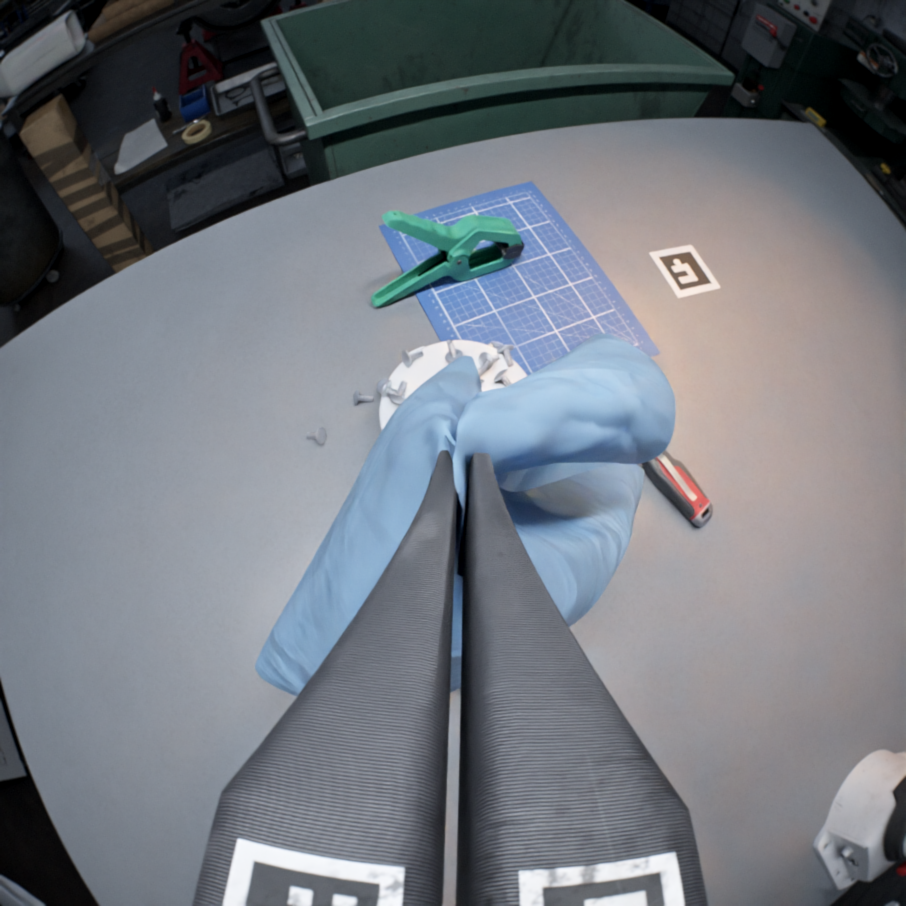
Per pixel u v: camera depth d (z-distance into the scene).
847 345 0.560
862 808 0.311
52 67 0.772
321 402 0.514
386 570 0.061
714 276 0.583
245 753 0.395
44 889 0.764
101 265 1.632
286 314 0.550
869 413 0.526
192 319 0.549
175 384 0.520
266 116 0.738
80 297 0.567
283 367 0.527
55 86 0.819
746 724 0.406
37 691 0.391
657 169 0.652
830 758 0.382
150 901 0.311
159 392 0.517
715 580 0.458
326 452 0.496
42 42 0.657
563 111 0.757
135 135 1.404
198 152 1.393
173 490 0.479
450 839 0.373
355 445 0.499
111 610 0.434
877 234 0.656
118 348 0.537
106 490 0.477
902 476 0.496
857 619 0.438
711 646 0.436
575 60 1.044
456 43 1.009
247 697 0.415
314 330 0.542
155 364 0.529
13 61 0.633
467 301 0.554
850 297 0.591
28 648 0.408
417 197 0.613
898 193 1.300
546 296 0.558
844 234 0.642
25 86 0.755
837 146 1.392
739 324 0.559
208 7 0.897
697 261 0.590
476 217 0.489
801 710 0.407
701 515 0.480
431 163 0.638
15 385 0.521
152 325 0.547
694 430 0.511
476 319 0.546
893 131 1.171
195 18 1.679
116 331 0.546
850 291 0.596
